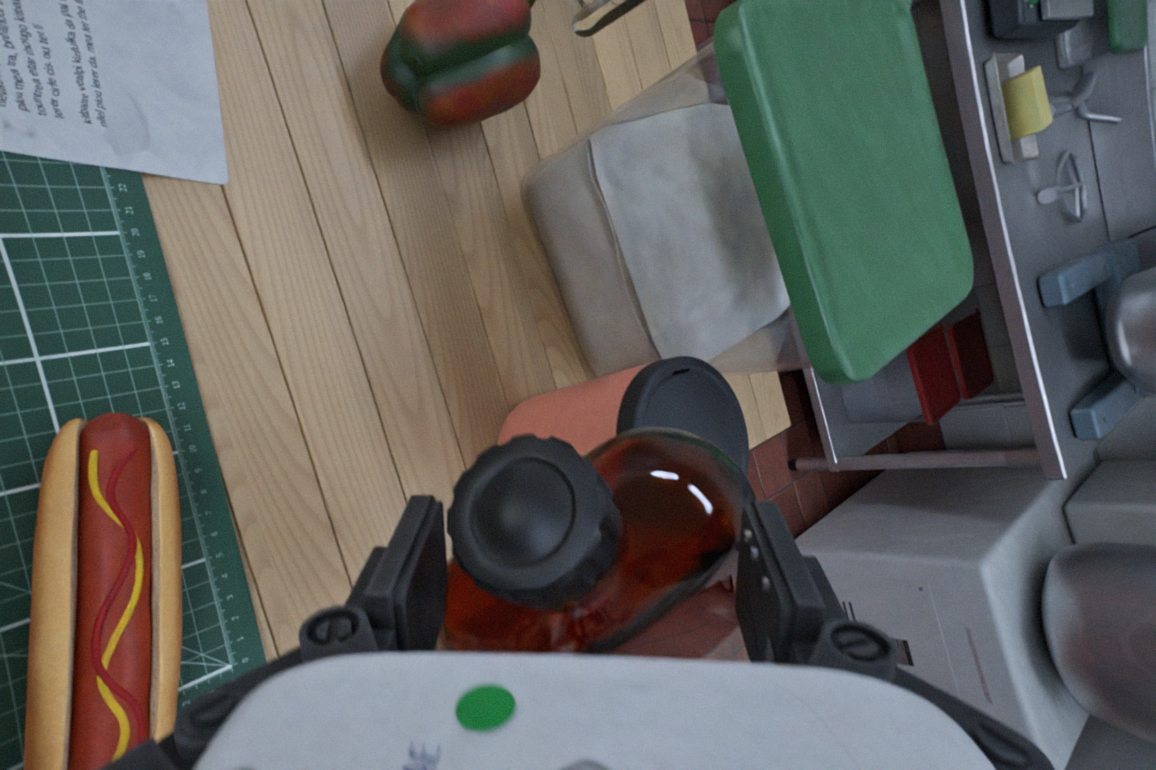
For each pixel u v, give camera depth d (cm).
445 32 37.8
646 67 58.1
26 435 29.8
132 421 29.6
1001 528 181.7
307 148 39.0
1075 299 175.2
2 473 29.2
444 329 43.1
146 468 29.7
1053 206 185.2
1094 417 171.6
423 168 43.5
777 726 9.2
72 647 28.1
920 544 184.7
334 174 39.8
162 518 29.6
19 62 31.3
